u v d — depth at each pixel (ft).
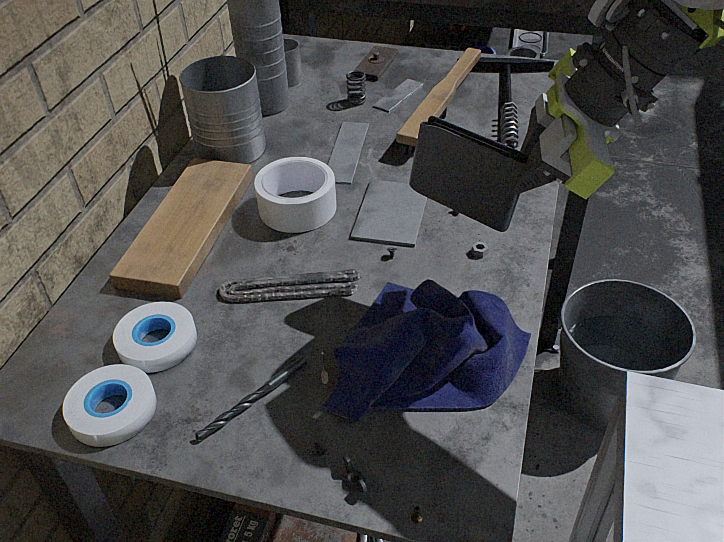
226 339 2.529
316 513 2.037
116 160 3.164
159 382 2.399
